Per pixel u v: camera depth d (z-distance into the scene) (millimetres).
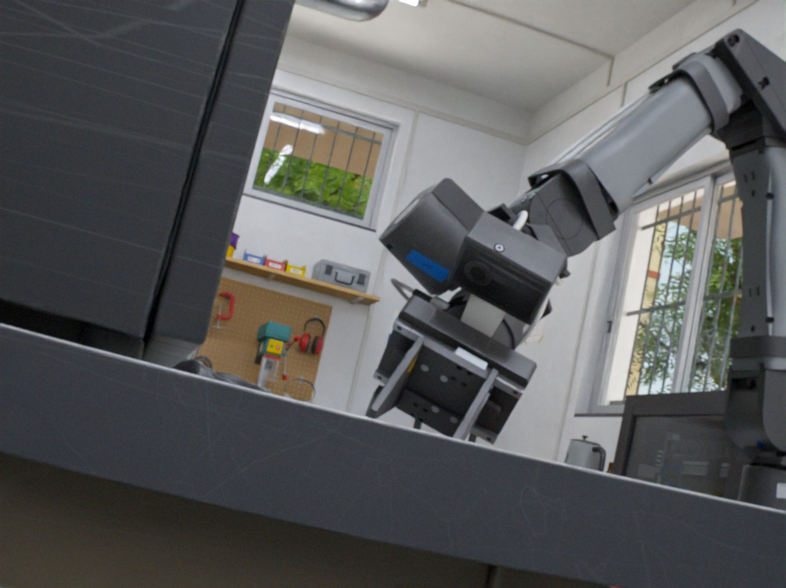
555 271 686
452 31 5206
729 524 290
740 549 290
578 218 802
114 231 338
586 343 4533
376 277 5708
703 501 289
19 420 244
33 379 246
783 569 294
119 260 337
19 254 329
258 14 359
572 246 798
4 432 242
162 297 340
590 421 4287
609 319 4528
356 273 5427
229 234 348
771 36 3586
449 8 4952
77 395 248
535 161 5809
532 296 692
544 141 5746
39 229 331
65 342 249
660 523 284
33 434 244
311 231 5642
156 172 344
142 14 348
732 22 3908
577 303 4742
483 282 703
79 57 341
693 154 3991
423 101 5893
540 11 4757
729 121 910
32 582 272
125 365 252
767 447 845
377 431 266
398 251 770
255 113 355
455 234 760
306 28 5576
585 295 4643
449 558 304
